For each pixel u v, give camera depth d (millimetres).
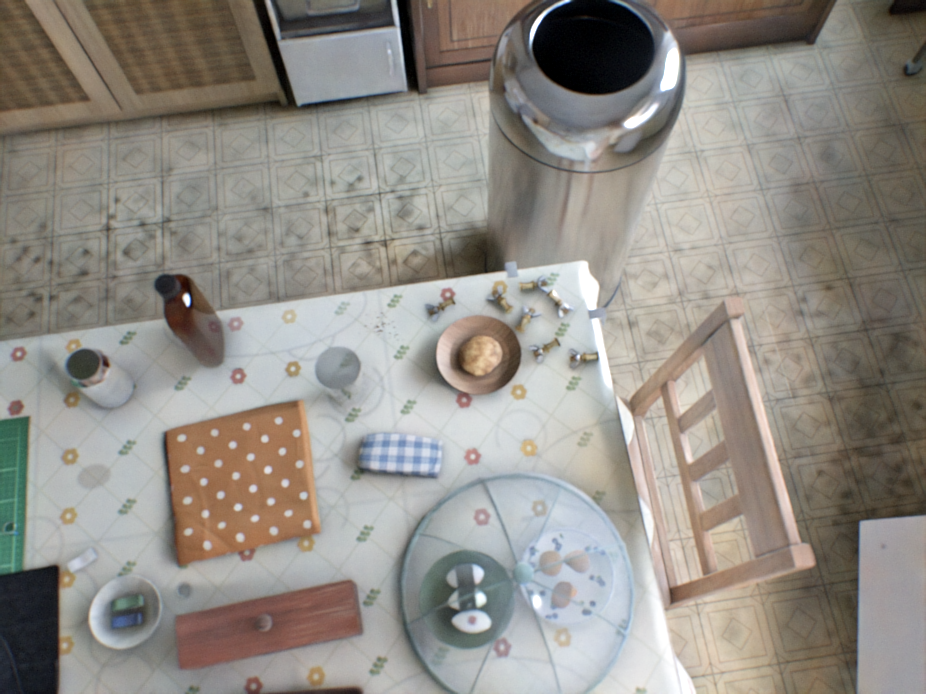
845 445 1984
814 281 2144
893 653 1645
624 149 1410
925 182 2249
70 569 1196
